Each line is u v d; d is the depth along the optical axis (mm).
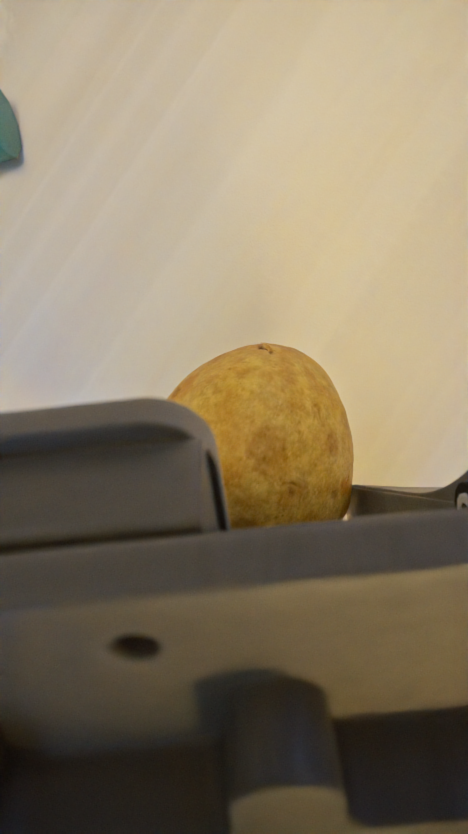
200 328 187
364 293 179
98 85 192
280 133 183
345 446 134
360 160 179
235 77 185
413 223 176
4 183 197
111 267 191
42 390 195
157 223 189
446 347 175
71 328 194
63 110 194
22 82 196
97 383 192
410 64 176
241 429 120
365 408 178
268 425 121
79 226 193
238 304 185
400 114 177
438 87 175
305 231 181
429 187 176
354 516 148
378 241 178
